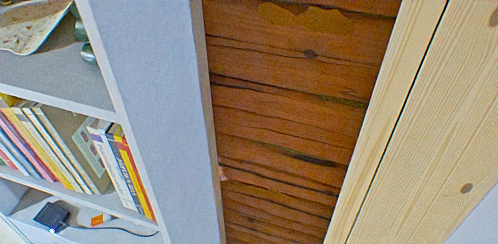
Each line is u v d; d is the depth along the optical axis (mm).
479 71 421
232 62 709
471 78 430
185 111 623
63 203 968
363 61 610
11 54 524
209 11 646
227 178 1028
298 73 673
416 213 637
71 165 619
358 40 587
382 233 715
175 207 650
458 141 499
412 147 535
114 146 511
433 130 501
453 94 452
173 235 664
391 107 510
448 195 579
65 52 527
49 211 934
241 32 655
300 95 723
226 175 1002
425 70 443
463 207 587
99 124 515
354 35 585
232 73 732
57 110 557
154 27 455
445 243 669
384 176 599
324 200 927
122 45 386
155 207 574
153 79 476
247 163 931
